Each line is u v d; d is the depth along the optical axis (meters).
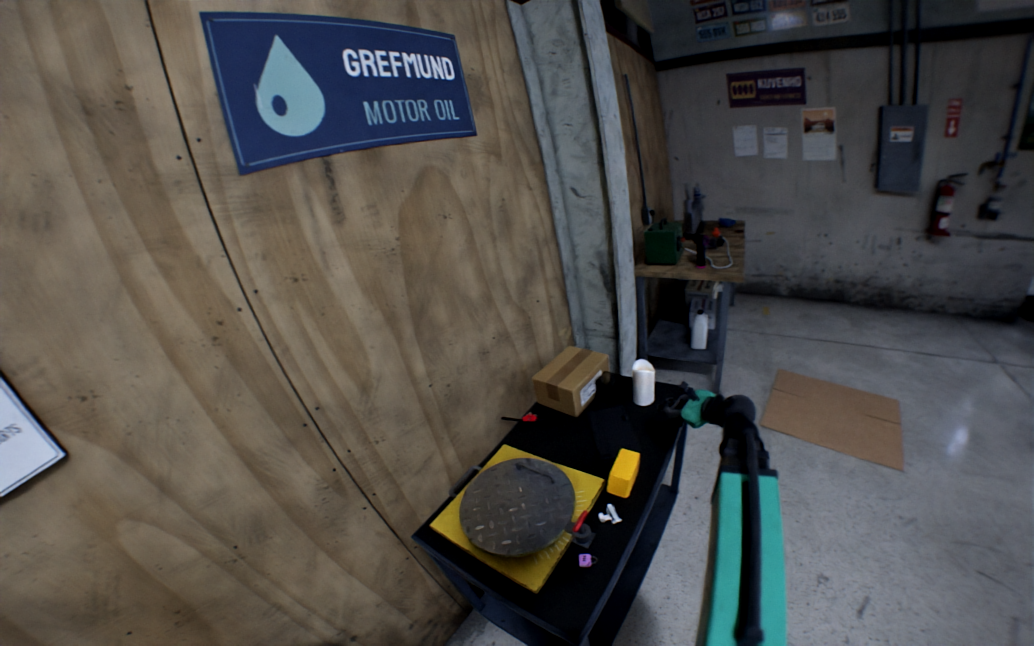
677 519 1.407
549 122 1.235
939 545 0.758
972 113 1.193
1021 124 1.004
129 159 0.338
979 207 1.401
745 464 0.452
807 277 2.675
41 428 0.267
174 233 0.421
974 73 1.076
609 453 0.950
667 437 0.964
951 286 1.762
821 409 1.639
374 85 0.668
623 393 1.199
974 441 0.996
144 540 0.385
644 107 2.286
